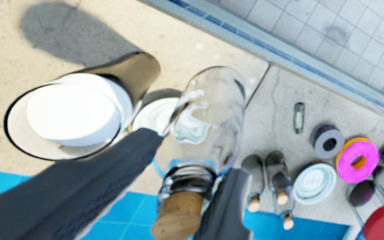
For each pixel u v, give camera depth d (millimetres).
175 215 77
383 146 556
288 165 469
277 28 1246
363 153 495
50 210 52
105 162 70
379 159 565
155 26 334
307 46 1333
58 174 60
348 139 515
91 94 218
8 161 303
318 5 1308
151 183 376
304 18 1292
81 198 58
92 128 223
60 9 292
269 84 419
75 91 213
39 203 52
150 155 92
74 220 56
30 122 204
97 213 71
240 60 390
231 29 657
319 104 468
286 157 464
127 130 336
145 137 89
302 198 478
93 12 305
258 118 424
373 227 442
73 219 56
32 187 54
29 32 286
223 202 82
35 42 290
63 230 53
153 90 350
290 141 460
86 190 60
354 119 510
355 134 520
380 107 834
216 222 73
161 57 345
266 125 433
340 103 487
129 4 318
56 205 53
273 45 845
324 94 467
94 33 310
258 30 1032
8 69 286
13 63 286
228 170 106
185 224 79
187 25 353
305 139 472
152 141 90
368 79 1550
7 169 305
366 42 1483
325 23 1347
